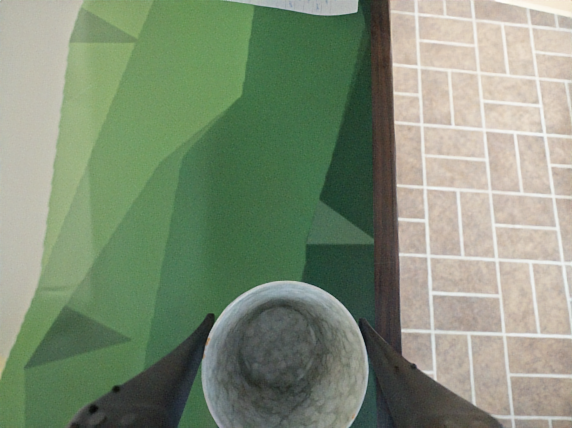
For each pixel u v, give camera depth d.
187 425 0.196
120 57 0.244
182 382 0.119
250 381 0.189
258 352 0.198
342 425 0.149
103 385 0.197
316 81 0.254
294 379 0.197
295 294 0.177
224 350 0.171
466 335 1.100
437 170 1.222
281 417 0.168
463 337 1.098
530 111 1.314
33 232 0.212
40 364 0.196
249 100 0.246
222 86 0.246
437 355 1.078
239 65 0.251
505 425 1.050
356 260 0.227
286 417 0.168
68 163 0.224
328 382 0.177
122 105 0.236
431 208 1.187
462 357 1.083
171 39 0.251
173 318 0.208
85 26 0.247
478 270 1.153
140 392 0.109
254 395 0.180
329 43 0.263
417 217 1.175
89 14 0.249
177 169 0.230
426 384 0.119
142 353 0.203
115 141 0.230
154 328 0.206
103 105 0.235
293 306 0.204
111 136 0.230
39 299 0.204
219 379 0.160
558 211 1.230
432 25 1.363
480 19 1.391
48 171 0.221
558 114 1.323
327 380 0.179
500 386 1.074
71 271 0.209
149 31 0.251
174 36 0.252
